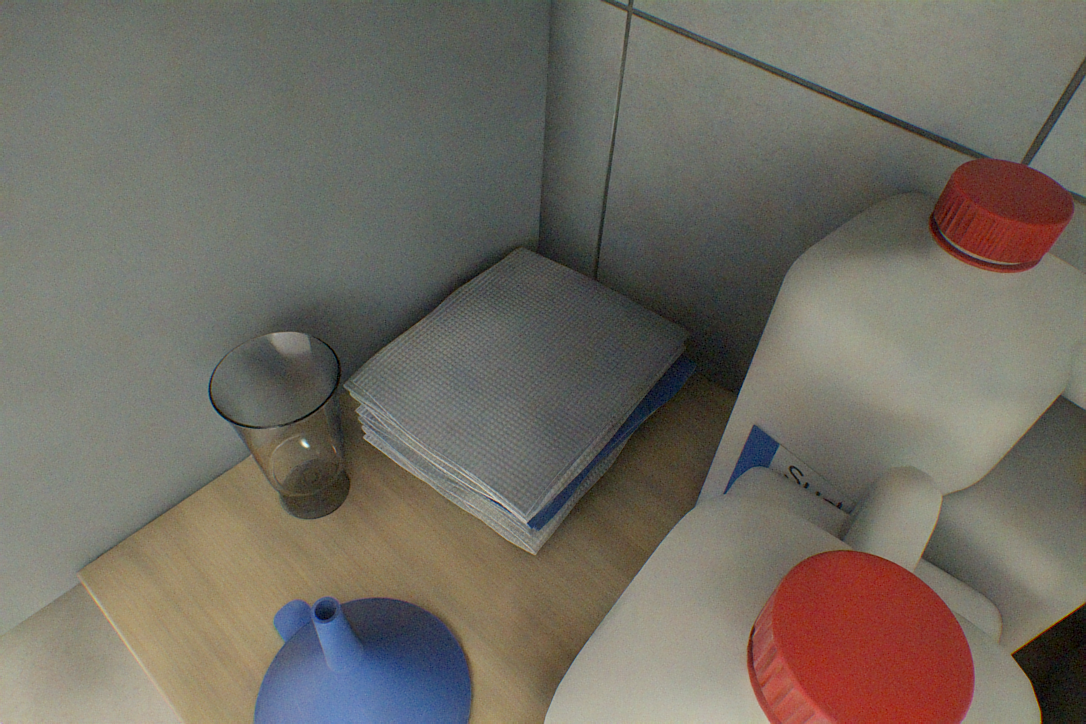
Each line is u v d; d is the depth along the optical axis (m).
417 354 0.487
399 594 0.444
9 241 0.316
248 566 0.452
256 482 0.491
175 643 0.419
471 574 0.455
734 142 0.473
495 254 0.599
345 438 0.518
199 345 0.424
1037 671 0.431
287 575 0.449
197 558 0.454
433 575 0.453
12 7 0.273
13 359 0.346
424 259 0.534
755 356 0.363
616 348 0.499
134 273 0.369
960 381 0.278
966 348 0.281
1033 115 0.350
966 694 0.155
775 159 0.459
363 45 0.396
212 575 0.447
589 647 0.208
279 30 0.356
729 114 0.465
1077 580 0.286
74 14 0.289
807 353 0.323
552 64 0.546
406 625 0.399
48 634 0.588
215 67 0.342
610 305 0.528
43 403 0.370
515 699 0.408
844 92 0.407
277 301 0.450
